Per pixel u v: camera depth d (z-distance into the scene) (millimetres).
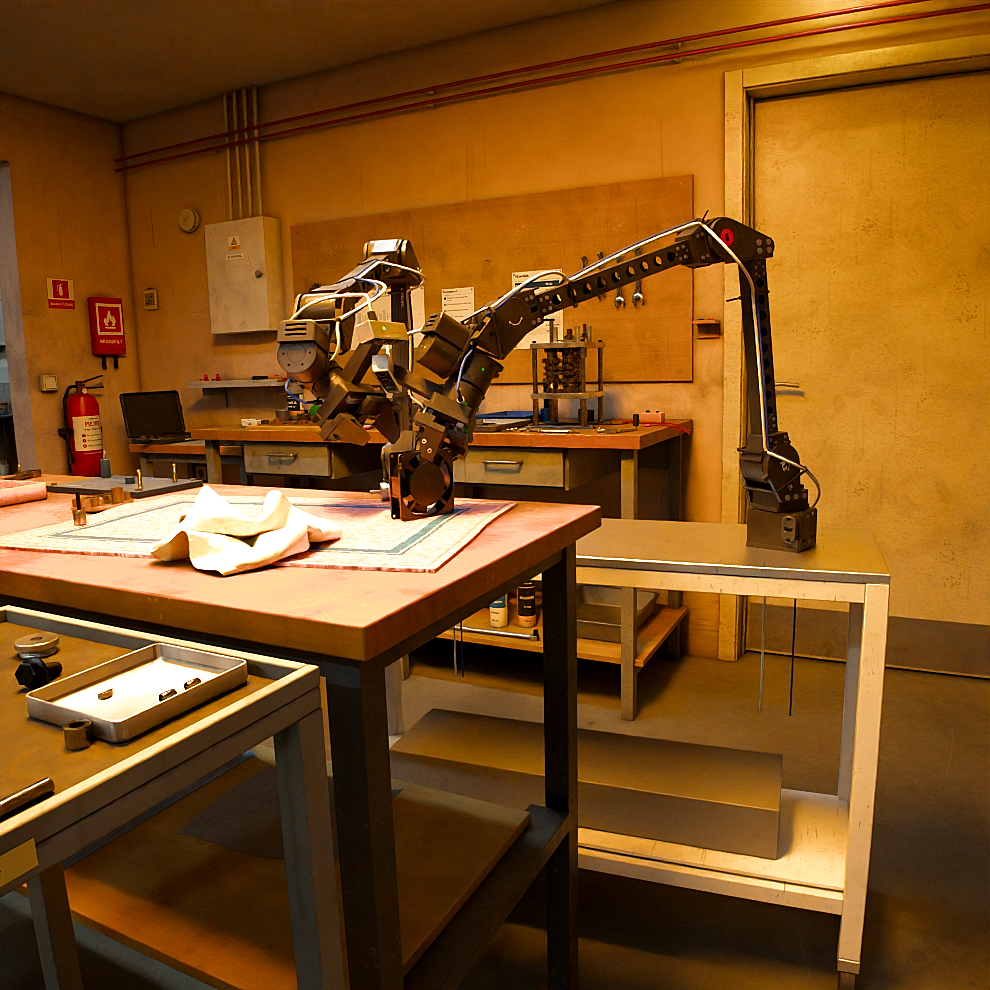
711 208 2751
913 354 2633
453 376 1121
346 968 869
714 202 2743
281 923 945
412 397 1598
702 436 2888
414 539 968
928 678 2720
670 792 1464
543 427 2644
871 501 2763
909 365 2643
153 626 830
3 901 1649
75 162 3736
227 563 853
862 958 1437
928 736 2299
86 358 3861
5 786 481
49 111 3594
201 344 3914
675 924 1559
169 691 601
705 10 2654
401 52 3188
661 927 1552
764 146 2740
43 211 3606
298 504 1243
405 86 3204
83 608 824
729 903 1615
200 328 3901
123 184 3988
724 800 1429
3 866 406
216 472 3136
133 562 901
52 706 563
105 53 3046
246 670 643
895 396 2678
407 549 915
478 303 3188
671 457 2881
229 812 1194
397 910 779
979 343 2539
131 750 530
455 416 1074
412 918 952
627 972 1435
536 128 2987
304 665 645
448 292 3239
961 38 2325
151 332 4059
